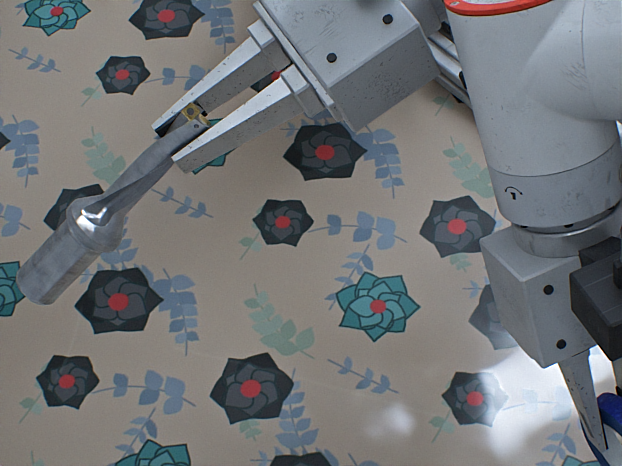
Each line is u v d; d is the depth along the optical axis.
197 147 0.785
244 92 1.279
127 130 1.257
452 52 1.262
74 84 1.292
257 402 1.090
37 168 1.234
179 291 1.153
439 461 1.056
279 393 1.094
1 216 1.204
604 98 0.675
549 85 0.685
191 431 1.076
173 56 1.309
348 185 1.213
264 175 1.222
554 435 1.065
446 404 1.084
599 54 0.663
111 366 1.112
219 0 1.351
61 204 1.210
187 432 1.076
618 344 0.688
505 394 1.088
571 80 0.677
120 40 1.323
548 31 0.677
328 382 1.099
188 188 1.216
